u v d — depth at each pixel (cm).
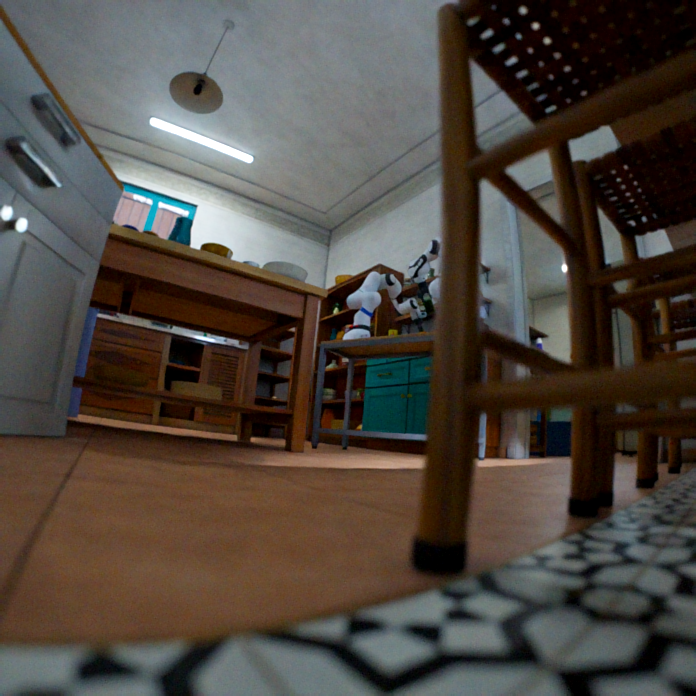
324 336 437.7
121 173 358.6
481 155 31.2
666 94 18.8
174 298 178.4
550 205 361.3
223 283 166.3
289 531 34.8
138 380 165.4
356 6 208.7
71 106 284.1
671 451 104.0
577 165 66.2
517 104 52.5
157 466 66.1
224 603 17.5
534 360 37.9
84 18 196.3
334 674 12.3
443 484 26.7
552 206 362.3
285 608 18.1
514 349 34.8
